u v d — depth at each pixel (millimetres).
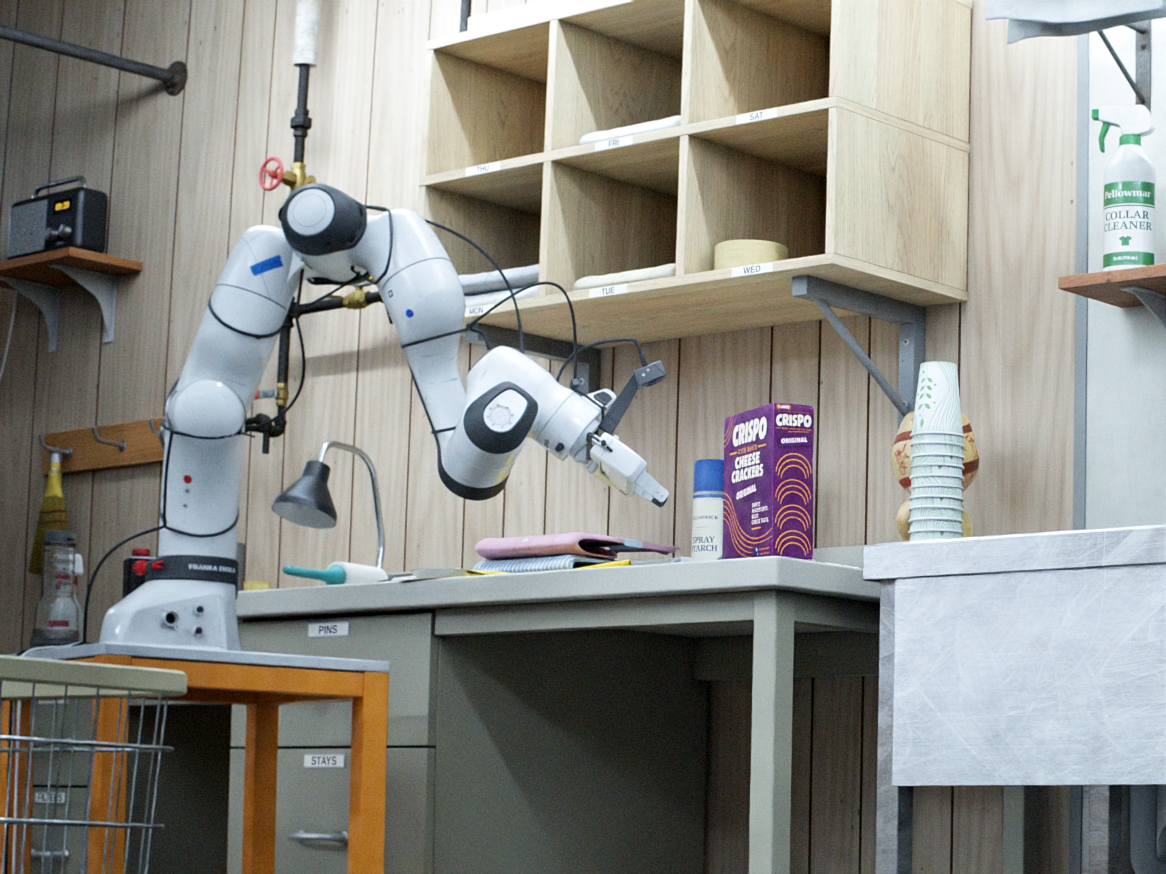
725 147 4450
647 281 4395
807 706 4570
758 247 4321
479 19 4722
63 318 5861
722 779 4660
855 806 4494
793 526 3820
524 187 4736
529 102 4935
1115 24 4000
